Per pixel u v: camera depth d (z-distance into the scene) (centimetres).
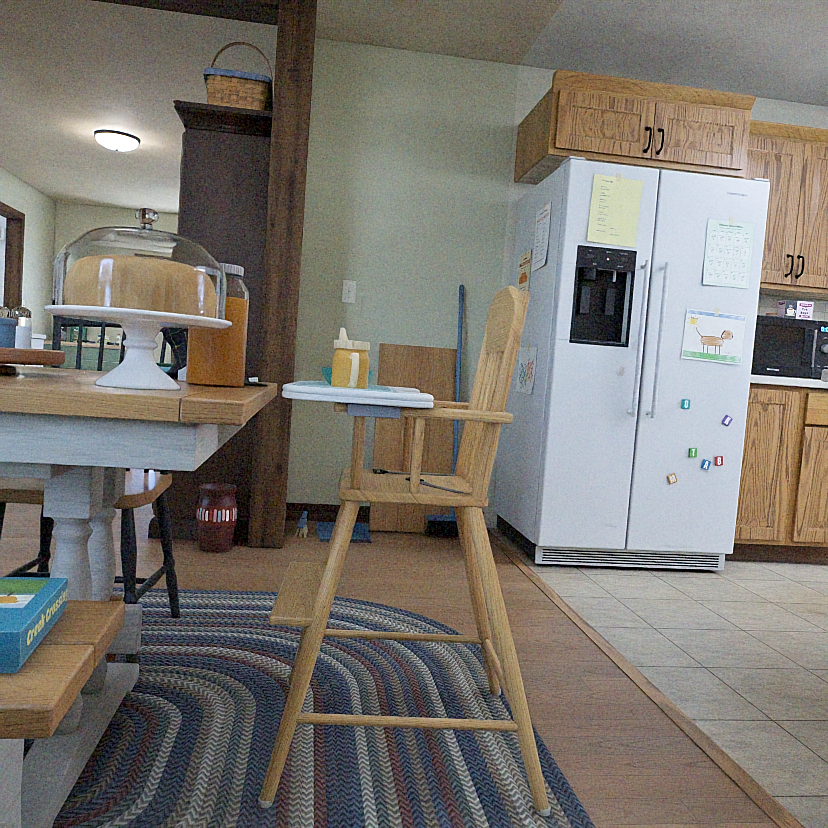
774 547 366.1
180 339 155.8
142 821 128.1
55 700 74.8
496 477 393.3
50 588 94.1
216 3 311.2
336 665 200.7
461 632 234.9
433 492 146.3
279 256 314.2
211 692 179.2
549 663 214.5
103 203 830.6
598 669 212.7
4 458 102.6
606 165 309.3
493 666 169.0
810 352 367.7
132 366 114.9
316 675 193.3
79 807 130.7
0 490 179.5
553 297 318.2
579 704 188.6
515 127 386.1
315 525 374.9
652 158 335.4
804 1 302.3
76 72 439.1
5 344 124.1
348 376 142.2
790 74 371.5
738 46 345.6
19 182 737.1
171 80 440.9
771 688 208.0
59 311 107.0
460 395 392.4
